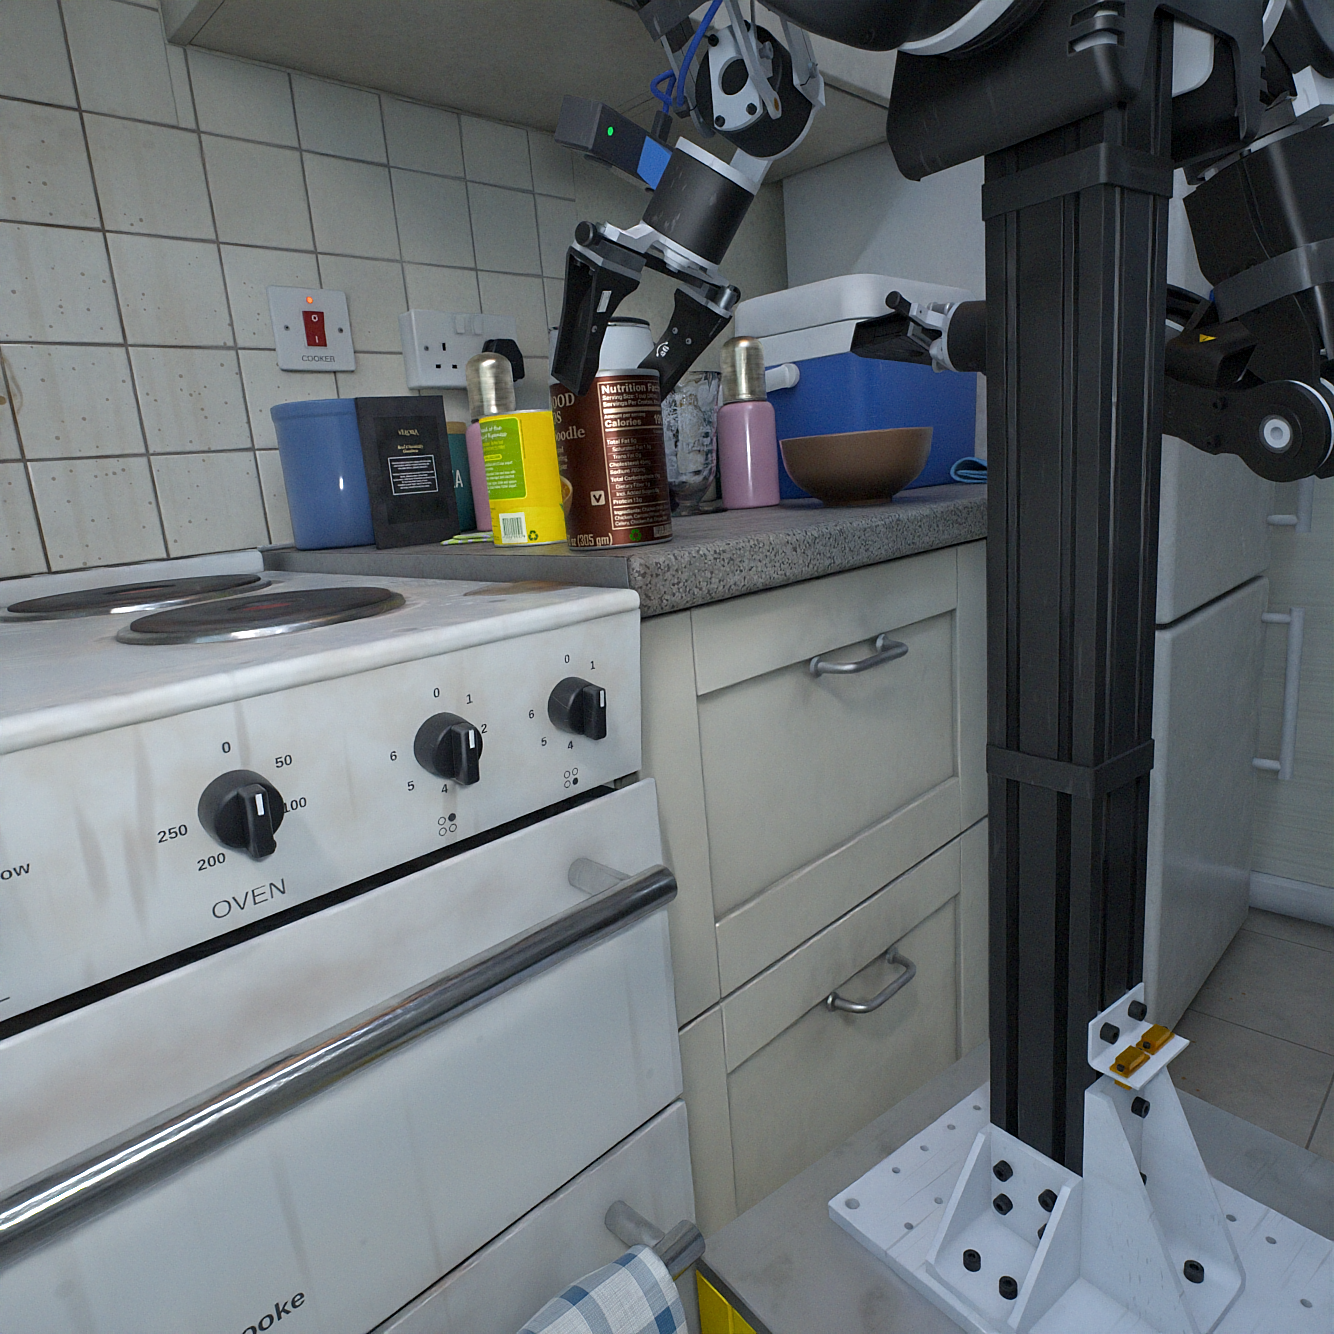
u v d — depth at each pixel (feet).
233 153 2.969
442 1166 1.537
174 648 1.475
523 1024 1.634
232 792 1.194
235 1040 1.266
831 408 3.472
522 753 1.613
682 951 2.073
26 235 2.599
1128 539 1.446
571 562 1.907
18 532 2.656
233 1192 1.284
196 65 2.865
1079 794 1.493
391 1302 1.490
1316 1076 4.340
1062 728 1.527
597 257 1.664
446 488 2.740
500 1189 1.633
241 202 3.001
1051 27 1.156
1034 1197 1.720
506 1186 1.642
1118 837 1.555
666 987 1.900
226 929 1.287
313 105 3.134
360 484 2.873
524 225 3.790
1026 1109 1.720
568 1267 1.774
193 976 1.217
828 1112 2.638
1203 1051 4.587
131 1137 1.020
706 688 2.045
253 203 3.028
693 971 2.108
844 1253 1.825
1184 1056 4.563
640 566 1.789
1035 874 1.601
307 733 1.313
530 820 1.707
